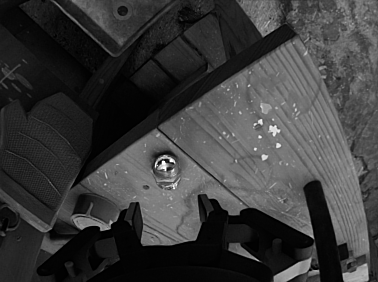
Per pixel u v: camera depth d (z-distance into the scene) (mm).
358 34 860
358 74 1001
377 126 1197
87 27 602
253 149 295
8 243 256
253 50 239
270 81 232
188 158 314
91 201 377
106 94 1012
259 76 230
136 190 369
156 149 307
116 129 1097
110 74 688
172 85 903
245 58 240
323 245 250
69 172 351
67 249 110
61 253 106
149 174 341
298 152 293
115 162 330
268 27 927
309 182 329
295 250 94
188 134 287
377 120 1168
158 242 496
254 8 877
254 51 236
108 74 680
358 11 781
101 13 625
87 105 534
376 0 707
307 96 238
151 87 914
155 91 925
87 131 420
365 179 1542
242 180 335
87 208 366
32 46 870
